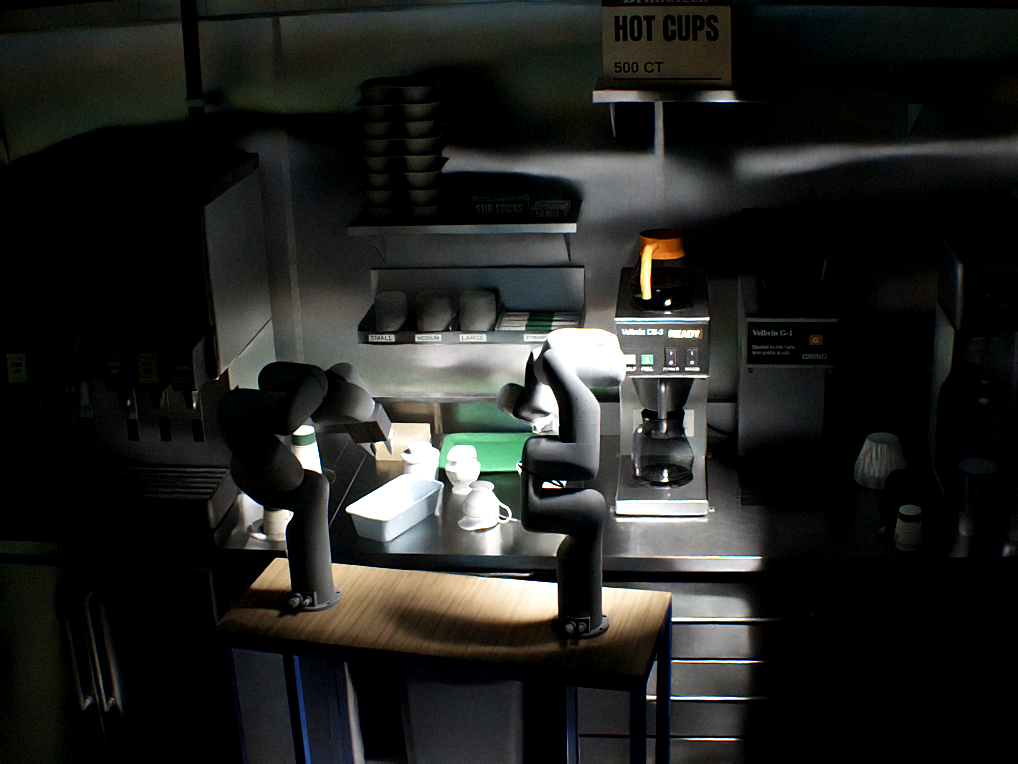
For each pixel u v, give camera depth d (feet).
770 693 11.615
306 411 9.567
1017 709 11.348
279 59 12.936
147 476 12.439
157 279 11.684
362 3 12.689
